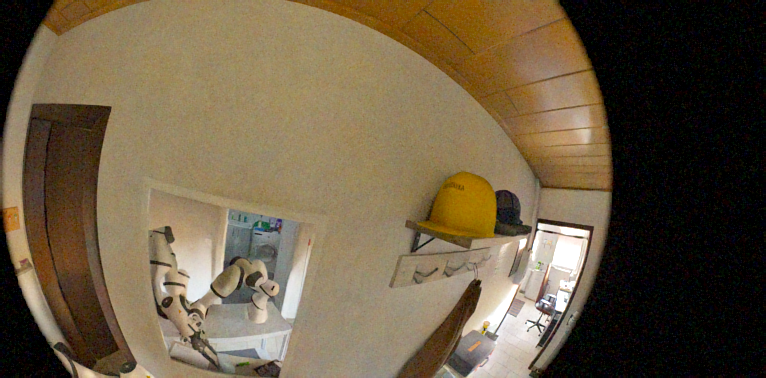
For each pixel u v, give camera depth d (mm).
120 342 277
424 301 560
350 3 416
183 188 374
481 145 620
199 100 391
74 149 522
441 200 415
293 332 433
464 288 636
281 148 435
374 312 505
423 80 531
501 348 824
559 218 749
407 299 535
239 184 417
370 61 484
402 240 514
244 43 408
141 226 346
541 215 1092
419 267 512
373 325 508
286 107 436
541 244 1956
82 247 575
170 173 379
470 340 624
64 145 435
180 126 382
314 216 438
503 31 220
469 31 318
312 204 453
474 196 341
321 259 460
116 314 306
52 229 331
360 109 476
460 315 481
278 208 421
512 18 152
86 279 543
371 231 489
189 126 388
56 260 310
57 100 218
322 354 471
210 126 399
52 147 338
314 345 464
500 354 724
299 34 438
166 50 357
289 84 436
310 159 450
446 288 590
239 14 399
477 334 654
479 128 618
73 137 499
